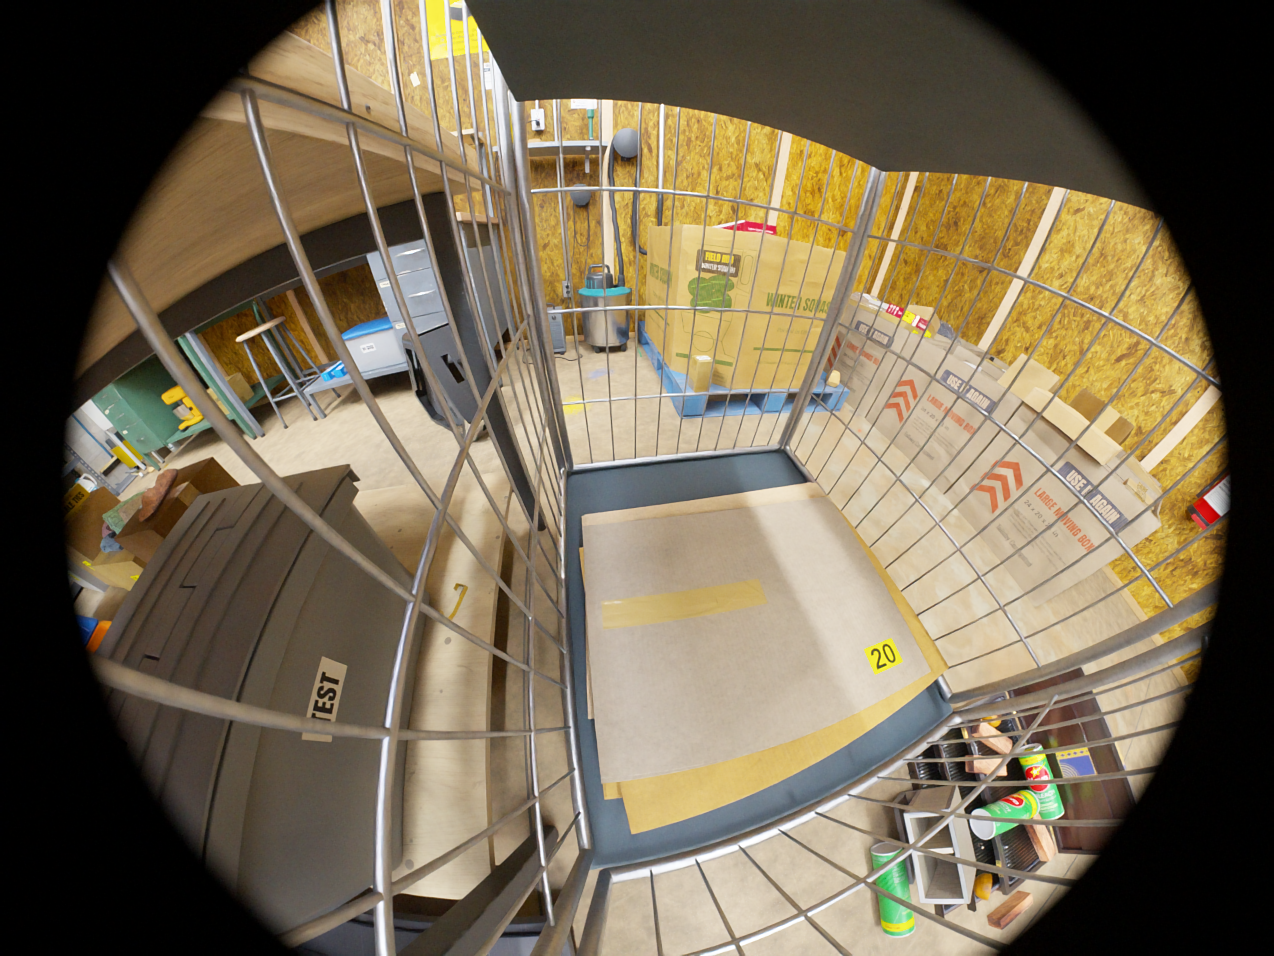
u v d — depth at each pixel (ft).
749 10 0.263
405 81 2.164
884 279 6.277
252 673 0.410
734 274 3.173
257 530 0.685
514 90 0.629
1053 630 1.886
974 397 2.821
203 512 0.697
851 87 0.459
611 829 0.921
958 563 2.657
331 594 0.805
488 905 0.467
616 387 5.097
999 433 2.564
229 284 0.726
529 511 2.624
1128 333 1.563
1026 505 2.291
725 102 0.754
